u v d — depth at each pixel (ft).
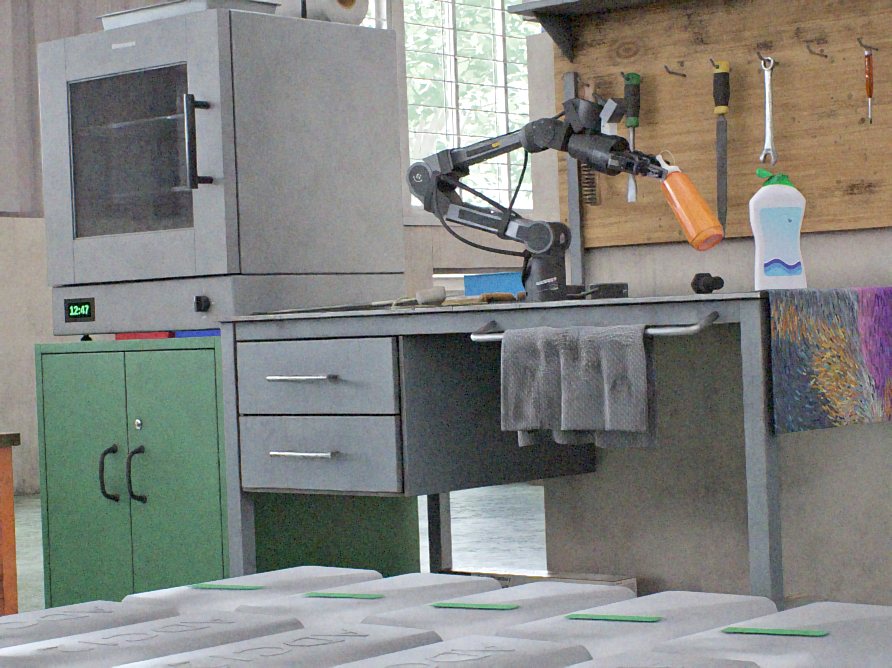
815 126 12.747
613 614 3.629
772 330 10.601
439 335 12.588
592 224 13.939
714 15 13.223
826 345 11.014
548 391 11.247
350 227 14.726
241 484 13.335
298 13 15.040
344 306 12.973
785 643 3.242
